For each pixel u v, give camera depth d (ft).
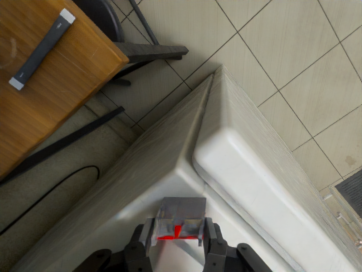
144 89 3.248
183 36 2.991
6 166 0.966
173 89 3.263
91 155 2.551
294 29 3.013
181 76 3.194
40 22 0.765
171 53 2.054
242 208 0.763
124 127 3.340
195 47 3.049
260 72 3.215
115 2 2.822
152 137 1.849
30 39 0.783
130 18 2.892
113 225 0.699
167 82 3.220
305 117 3.523
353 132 3.660
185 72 3.174
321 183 4.044
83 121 2.791
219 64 3.148
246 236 0.746
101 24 1.642
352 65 3.242
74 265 0.754
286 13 2.935
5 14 0.754
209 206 0.688
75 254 0.736
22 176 1.875
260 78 3.249
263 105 3.415
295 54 3.138
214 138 0.626
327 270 0.838
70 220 1.297
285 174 0.953
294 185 0.969
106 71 0.830
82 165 2.375
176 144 0.899
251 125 1.072
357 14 2.982
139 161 1.259
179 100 3.333
